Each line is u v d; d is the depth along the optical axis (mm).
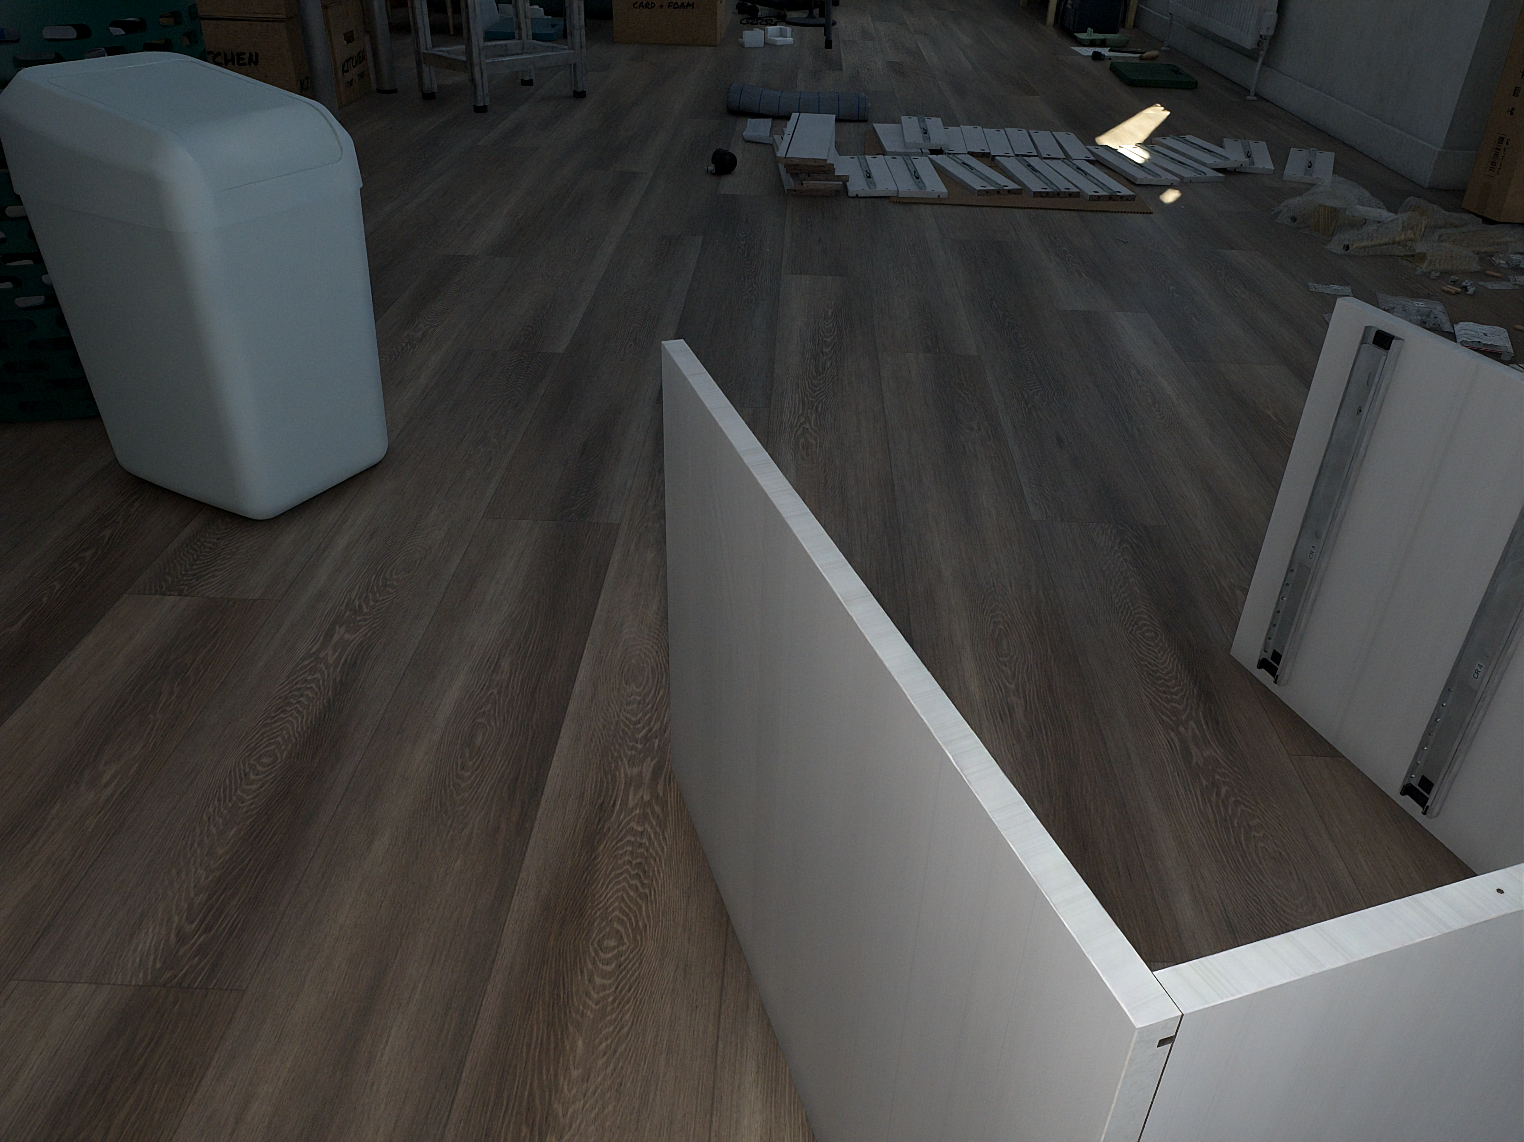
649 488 1441
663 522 1370
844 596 530
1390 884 917
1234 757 1041
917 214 2570
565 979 817
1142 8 5467
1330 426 1004
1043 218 2573
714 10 4545
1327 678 1053
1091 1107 373
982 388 1743
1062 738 1056
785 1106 739
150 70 1247
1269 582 1106
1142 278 2226
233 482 1294
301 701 1068
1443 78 2887
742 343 1871
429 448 1517
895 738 489
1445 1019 410
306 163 1213
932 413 1660
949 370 1800
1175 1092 369
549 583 1250
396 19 5008
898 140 3128
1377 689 998
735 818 800
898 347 1877
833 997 637
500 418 1602
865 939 568
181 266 1149
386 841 923
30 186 1199
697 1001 804
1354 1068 406
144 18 1434
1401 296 2081
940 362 1827
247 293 1196
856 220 2513
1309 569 1047
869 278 2175
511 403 1645
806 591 573
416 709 1063
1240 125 3557
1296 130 3517
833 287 2124
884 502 1429
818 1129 712
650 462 1502
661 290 2080
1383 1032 398
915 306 2049
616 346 1843
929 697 468
